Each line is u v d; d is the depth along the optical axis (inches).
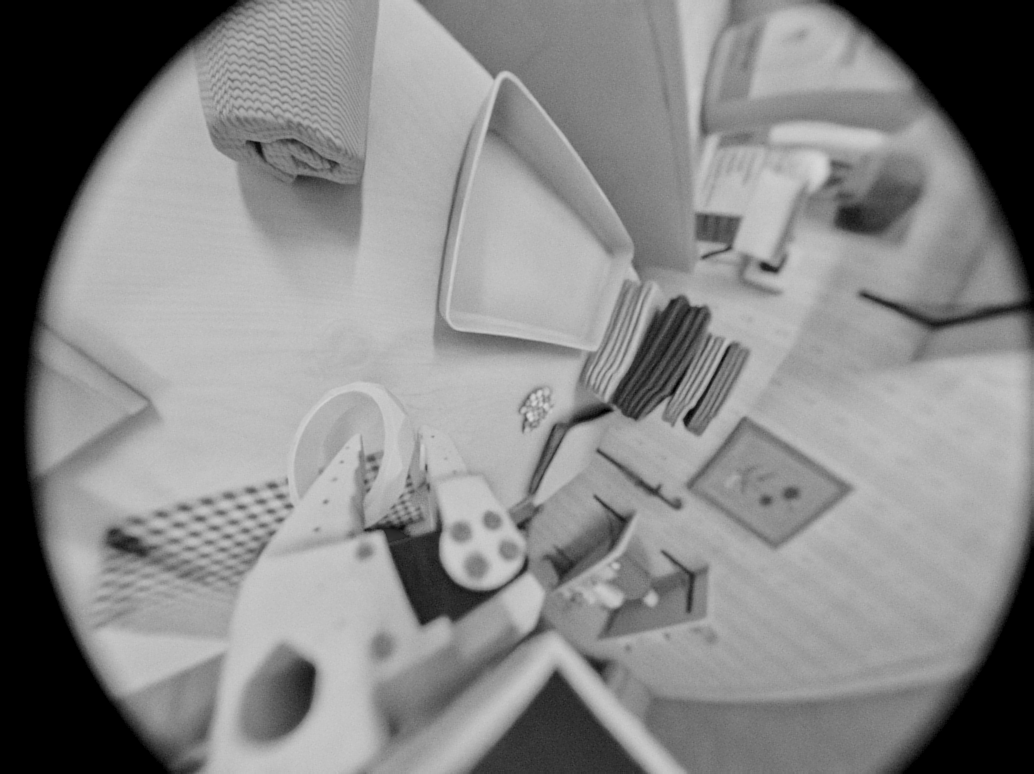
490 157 2.94
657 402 12.53
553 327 8.84
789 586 11.09
